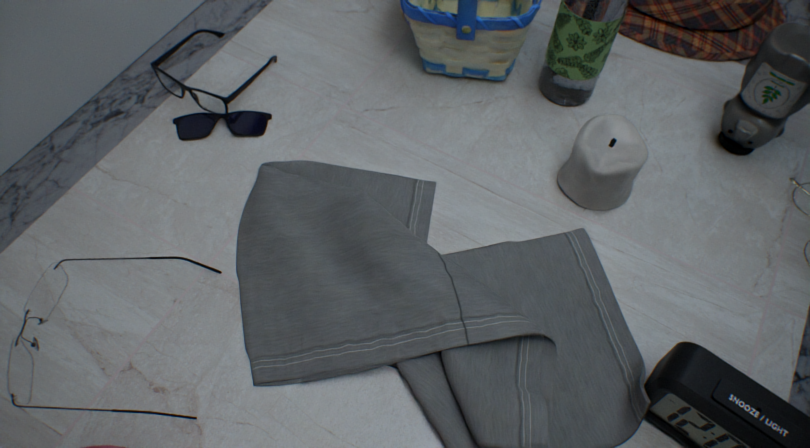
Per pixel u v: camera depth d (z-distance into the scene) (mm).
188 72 753
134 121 709
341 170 671
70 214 635
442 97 740
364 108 727
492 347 557
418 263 570
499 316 555
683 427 514
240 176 668
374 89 744
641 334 583
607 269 620
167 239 623
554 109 735
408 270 564
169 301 587
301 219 622
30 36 621
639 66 779
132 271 602
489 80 758
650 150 706
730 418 466
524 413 508
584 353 567
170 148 686
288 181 631
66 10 645
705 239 643
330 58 770
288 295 582
